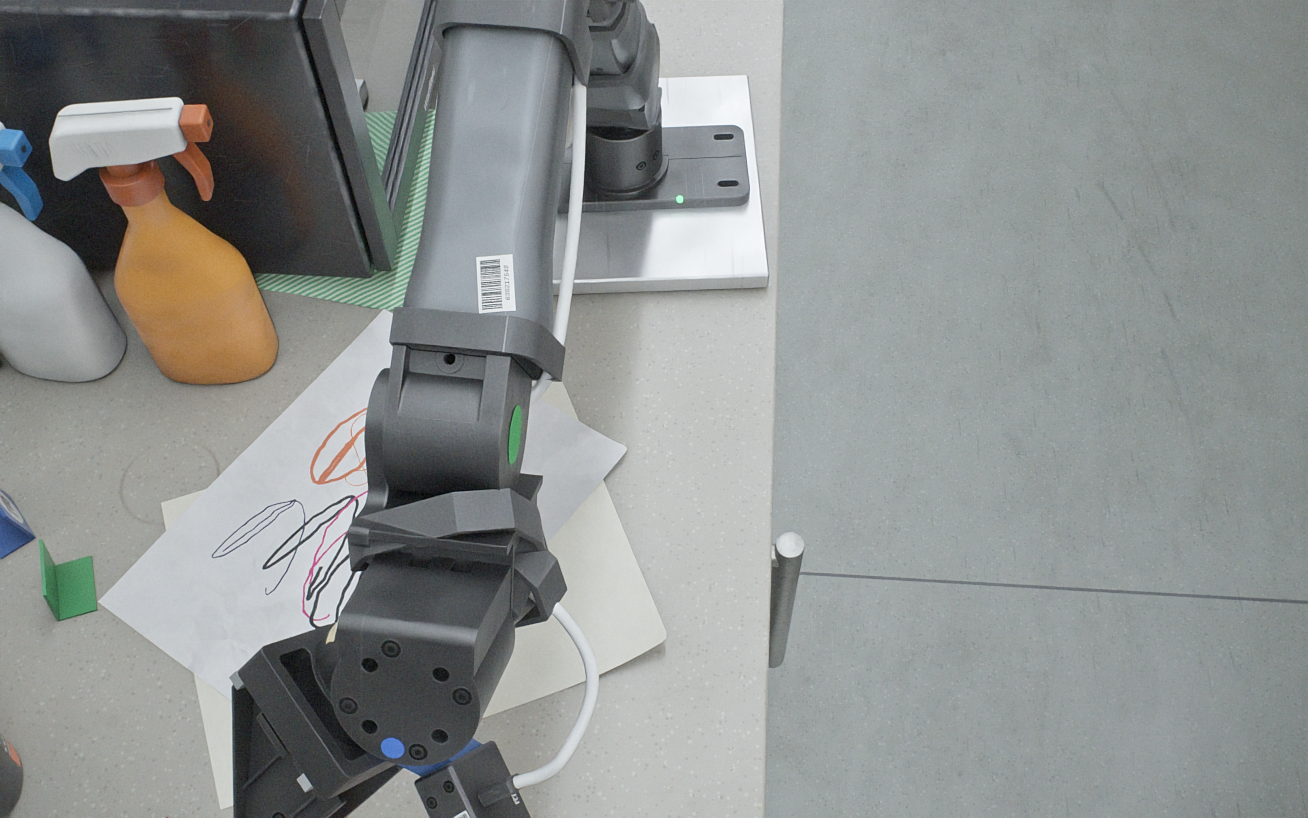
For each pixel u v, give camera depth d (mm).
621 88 837
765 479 880
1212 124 2109
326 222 911
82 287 879
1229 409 1812
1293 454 1770
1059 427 1804
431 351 559
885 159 2086
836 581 1687
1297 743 1553
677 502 872
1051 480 1759
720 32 1121
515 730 790
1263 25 2233
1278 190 2029
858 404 1834
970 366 1864
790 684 1613
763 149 1045
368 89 1045
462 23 554
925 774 1547
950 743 1567
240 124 837
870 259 1975
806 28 2258
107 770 783
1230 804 1516
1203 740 1559
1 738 758
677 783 769
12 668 820
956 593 1673
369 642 513
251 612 836
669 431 903
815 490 1761
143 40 783
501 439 547
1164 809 1516
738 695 798
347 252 937
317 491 883
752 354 936
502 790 592
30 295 856
